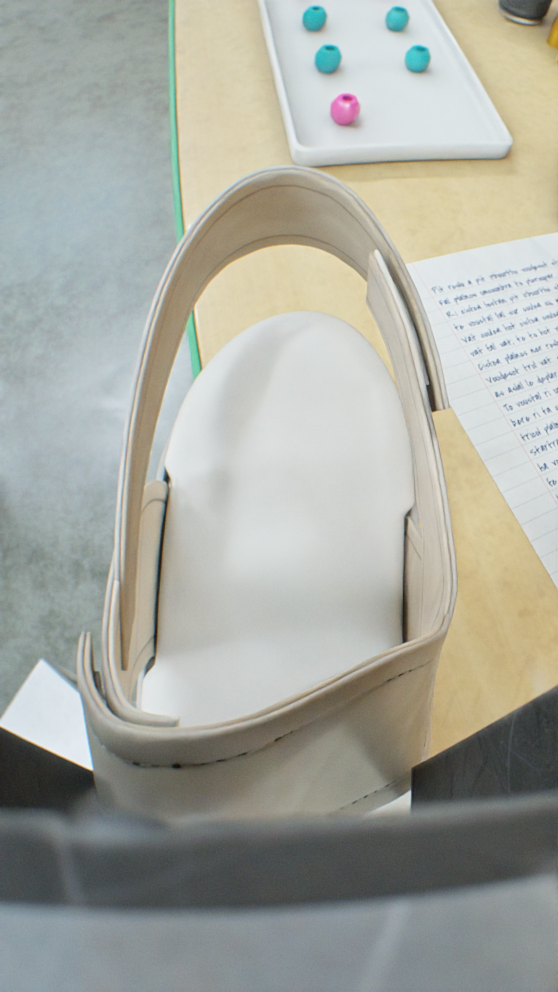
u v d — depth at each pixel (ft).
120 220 3.762
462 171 1.105
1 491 2.912
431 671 0.380
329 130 1.015
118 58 4.264
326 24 1.141
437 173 1.080
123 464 0.324
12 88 3.738
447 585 0.415
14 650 2.690
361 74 1.106
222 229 0.365
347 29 1.155
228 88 0.990
